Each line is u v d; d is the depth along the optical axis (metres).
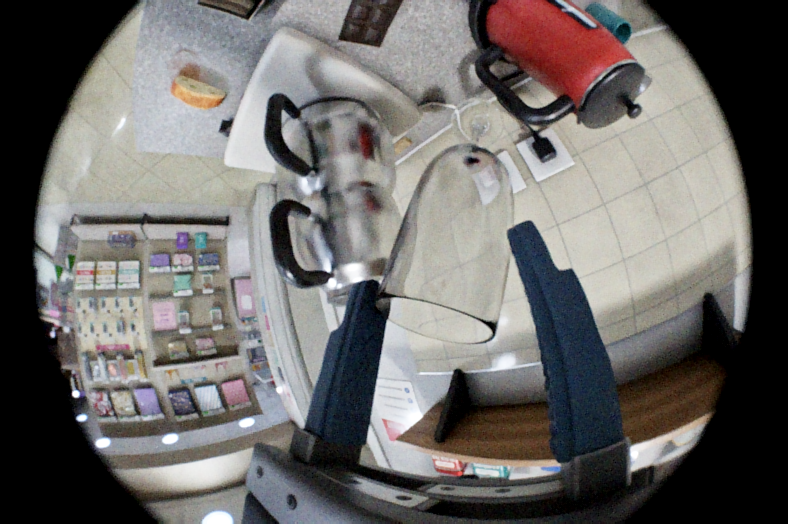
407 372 0.518
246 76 0.178
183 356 1.128
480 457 0.212
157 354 0.957
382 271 0.214
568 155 0.254
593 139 0.221
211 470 0.560
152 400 0.686
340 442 0.050
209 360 1.240
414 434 0.337
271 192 1.620
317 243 0.199
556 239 0.290
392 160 0.255
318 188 0.208
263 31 0.126
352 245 0.196
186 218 1.470
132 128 0.423
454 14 0.157
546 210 0.300
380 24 0.166
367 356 0.077
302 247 0.212
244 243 2.516
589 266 0.250
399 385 0.534
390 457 0.570
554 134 0.265
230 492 0.513
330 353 0.074
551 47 0.105
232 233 2.144
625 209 0.199
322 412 0.055
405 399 0.520
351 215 0.196
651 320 0.157
